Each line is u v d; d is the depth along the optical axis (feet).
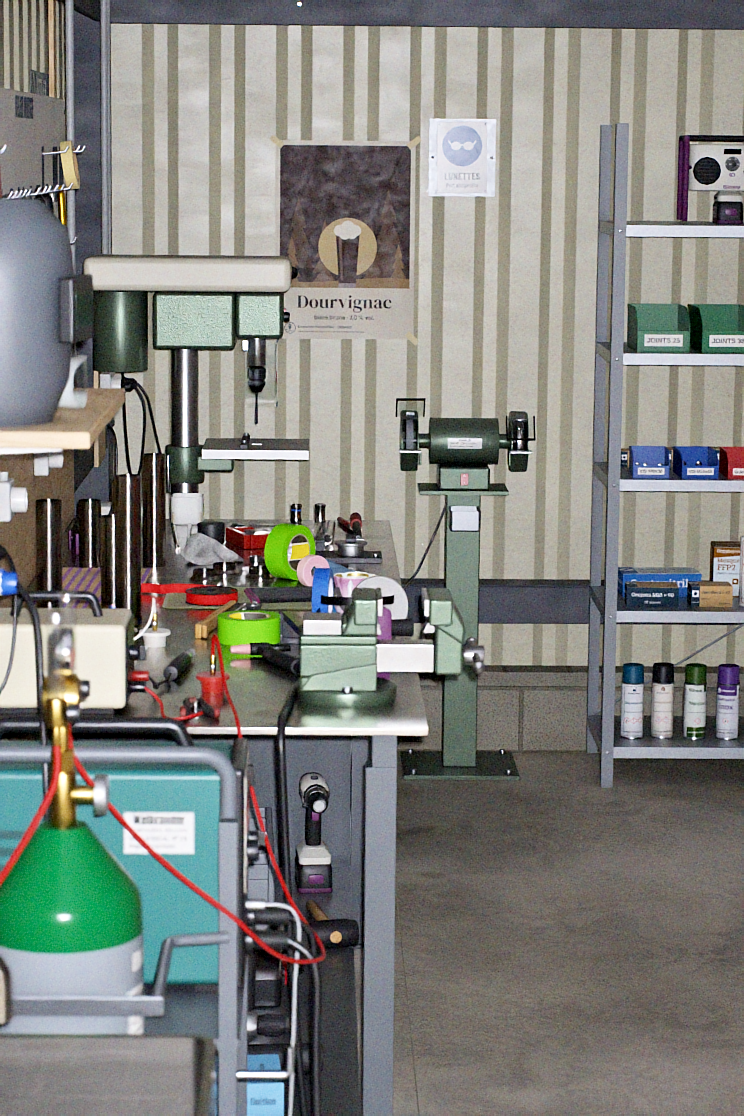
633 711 25.162
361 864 19.758
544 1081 17.035
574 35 25.689
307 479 26.283
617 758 26.108
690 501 26.459
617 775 25.397
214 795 12.253
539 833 23.213
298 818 19.865
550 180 25.947
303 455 22.407
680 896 21.293
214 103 25.728
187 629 16.649
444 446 24.966
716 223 24.621
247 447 22.456
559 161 25.938
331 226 25.870
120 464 26.204
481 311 26.128
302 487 26.356
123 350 22.474
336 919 17.750
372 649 14.428
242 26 25.593
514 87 25.691
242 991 12.456
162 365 26.189
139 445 26.177
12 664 13.996
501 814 23.864
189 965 12.378
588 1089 16.898
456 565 25.201
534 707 26.267
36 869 10.854
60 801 10.945
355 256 25.919
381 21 25.209
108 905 10.832
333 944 17.680
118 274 22.276
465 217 25.879
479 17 25.218
